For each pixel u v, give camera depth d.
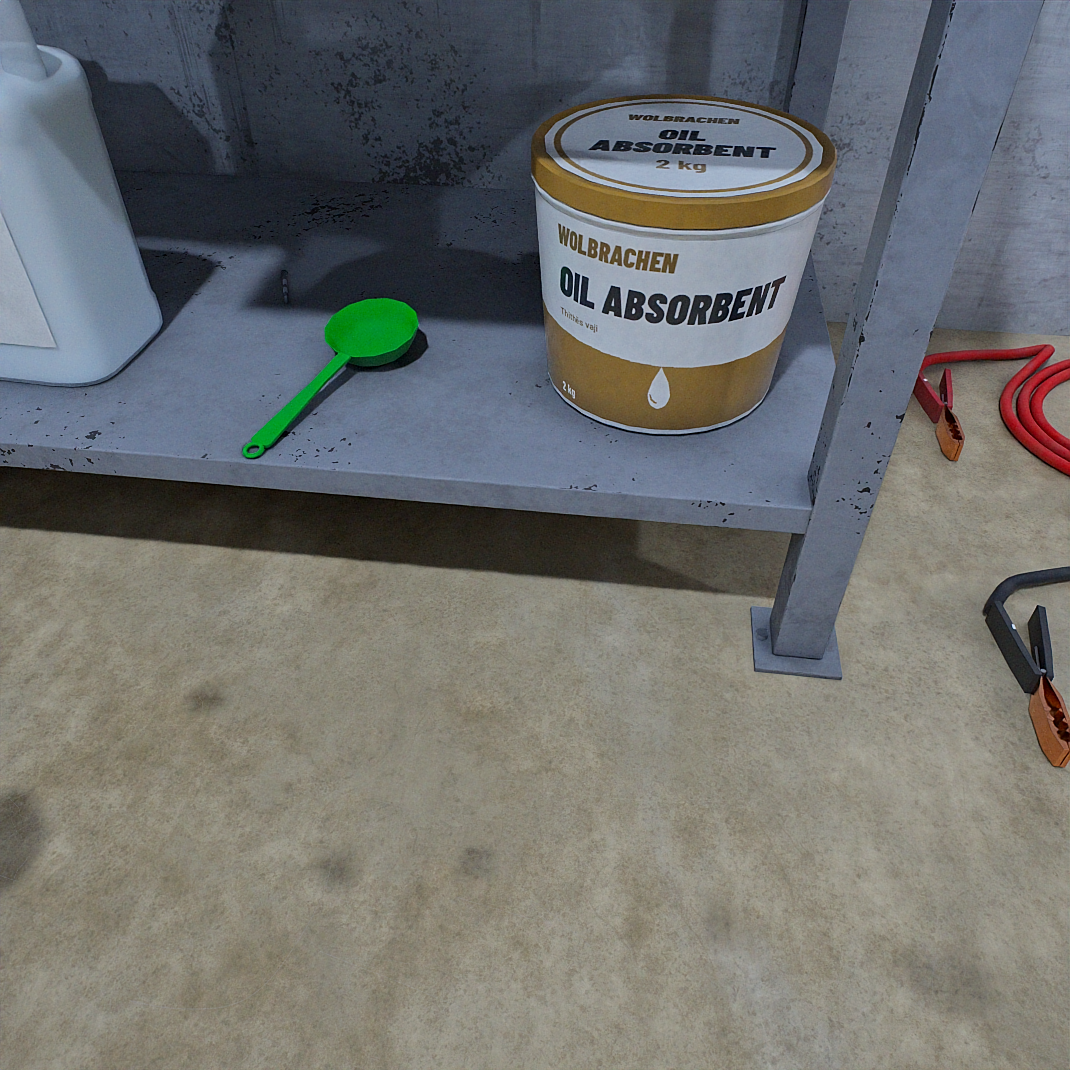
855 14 0.890
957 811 0.617
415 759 0.649
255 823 0.612
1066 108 0.921
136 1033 0.515
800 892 0.575
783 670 0.702
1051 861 0.590
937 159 0.447
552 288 0.642
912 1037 0.512
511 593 0.771
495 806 0.621
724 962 0.543
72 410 0.698
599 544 0.817
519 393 0.714
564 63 0.956
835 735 0.663
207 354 0.759
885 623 0.745
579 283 0.608
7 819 0.615
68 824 0.612
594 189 0.552
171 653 0.723
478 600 0.765
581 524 0.837
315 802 0.624
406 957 0.546
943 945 0.550
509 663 0.714
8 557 0.806
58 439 0.670
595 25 0.927
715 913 0.565
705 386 0.638
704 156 0.591
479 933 0.556
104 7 0.979
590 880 0.581
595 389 0.660
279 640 0.733
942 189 0.457
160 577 0.787
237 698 0.690
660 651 0.723
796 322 0.796
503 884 0.580
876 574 0.787
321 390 0.718
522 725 0.671
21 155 0.608
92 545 0.818
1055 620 0.747
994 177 0.976
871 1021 0.518
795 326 0.791
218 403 0.705
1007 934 0.555
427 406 0.701
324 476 0.649
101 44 1.006
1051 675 0.674
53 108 0.624
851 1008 0.523
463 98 0.994
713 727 0.669
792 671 0.702
